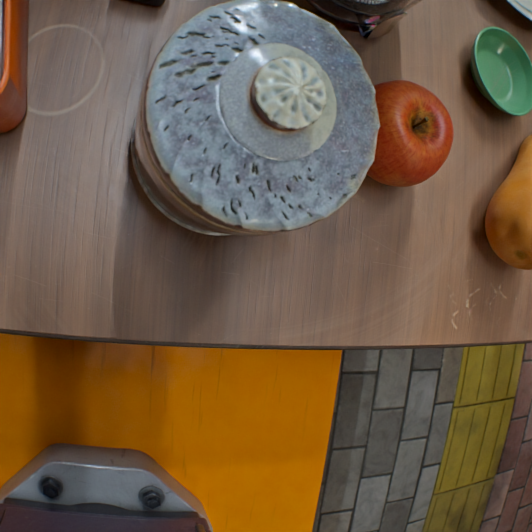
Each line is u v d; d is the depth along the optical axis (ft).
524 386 4.534
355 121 0.615
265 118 0.538
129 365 1.430
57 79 0.774
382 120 0.800
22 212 0.773
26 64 0.725
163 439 1.474
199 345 0.893
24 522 1.029
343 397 3.791
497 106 1.020
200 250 0.880
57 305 0.803
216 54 0.548
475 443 4.354
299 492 1.641
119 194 0.828
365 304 0.993
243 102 0.542
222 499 1.549
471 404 4.316
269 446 1.591
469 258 1.079
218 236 0.889
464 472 4.332
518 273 1.141
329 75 0.590
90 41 0.786
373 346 1.010
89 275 0.820
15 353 1.312
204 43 0.549
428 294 1.044
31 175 0.774
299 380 1.610
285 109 0.521
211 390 1.516
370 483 3.950
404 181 0.864
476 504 4.481
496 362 4.347
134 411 1.441
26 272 0.782
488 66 1.066
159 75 0.543
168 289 0.866
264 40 0.559
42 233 0.788
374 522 4.010
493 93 1.072
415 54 1.005
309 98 0.528
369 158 0.634
